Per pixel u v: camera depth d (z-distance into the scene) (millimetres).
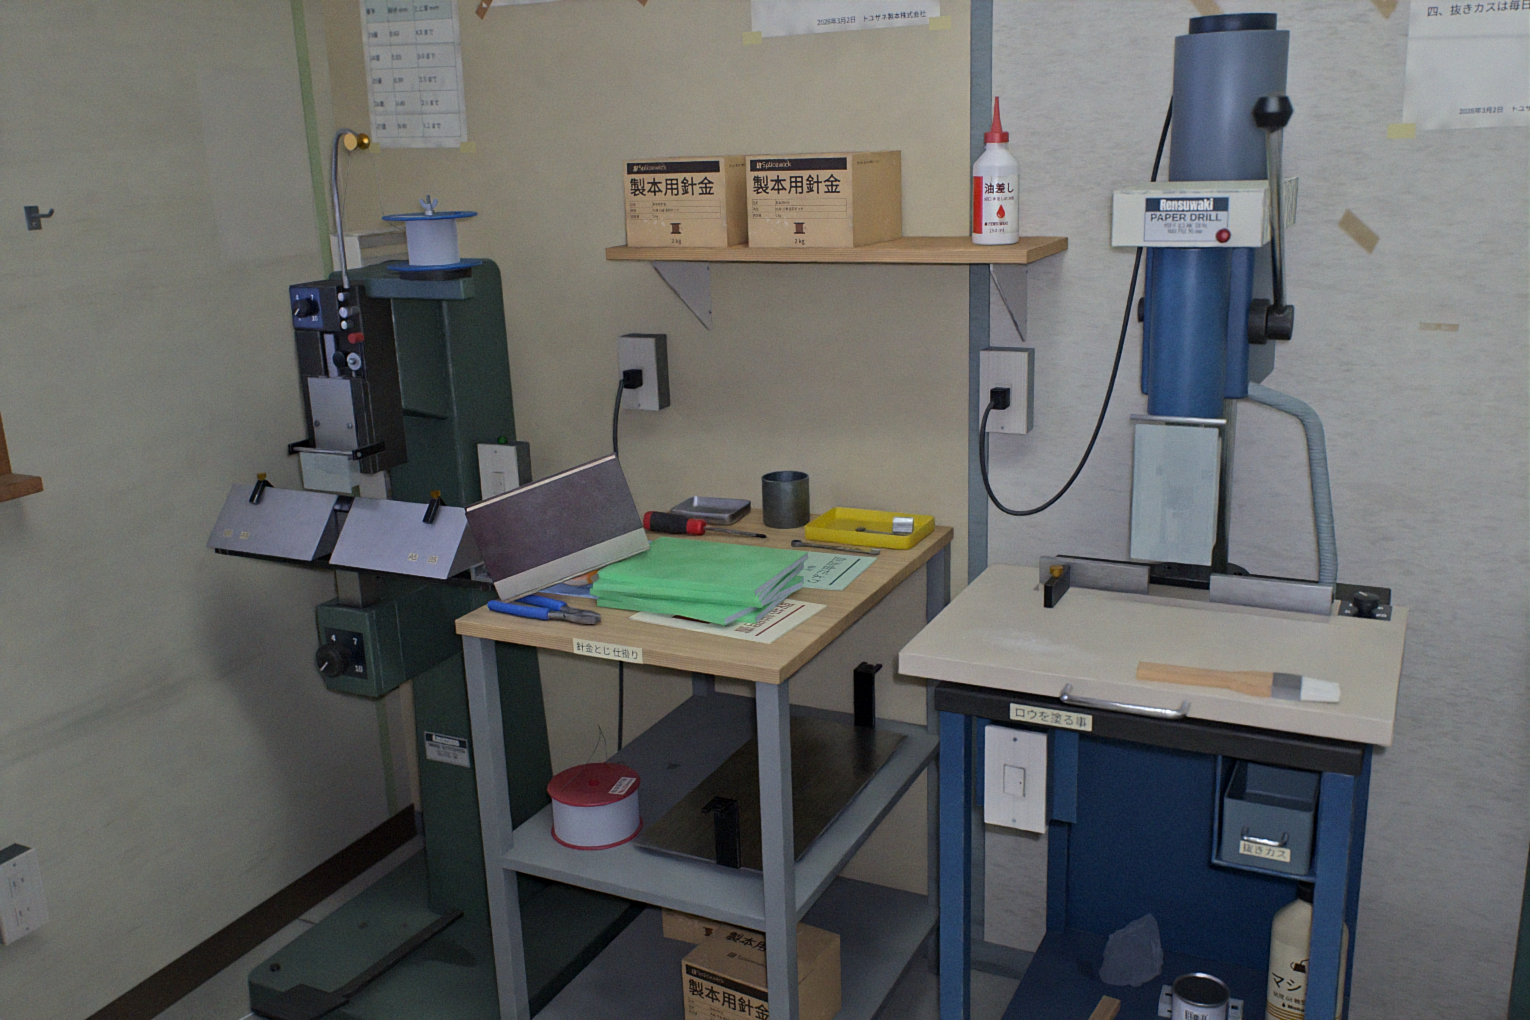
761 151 2127
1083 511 2047
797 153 2018
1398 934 2000
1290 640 1520
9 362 1961
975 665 1491
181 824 2310
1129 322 1946
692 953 1970
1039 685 1464
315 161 2444
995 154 1830
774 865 1682
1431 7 1685
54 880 2102
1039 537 2088
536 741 2422
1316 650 1489
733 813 1778
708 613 1731
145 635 2211
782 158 1909
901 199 2047
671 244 2020
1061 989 2017
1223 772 1493
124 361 2131
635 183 2018
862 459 2186
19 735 2027
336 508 2048
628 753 2184
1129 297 1853
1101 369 1980
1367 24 1721
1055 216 1953
